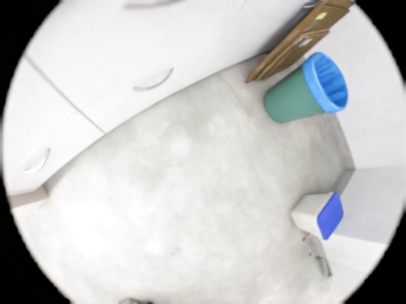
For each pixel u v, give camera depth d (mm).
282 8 499
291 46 786
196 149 1013
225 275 972
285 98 946
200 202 986
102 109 526
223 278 965
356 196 1012
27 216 642
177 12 309
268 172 1129
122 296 764
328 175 1311
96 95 423
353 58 837
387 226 568
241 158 1084
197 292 906
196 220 968
